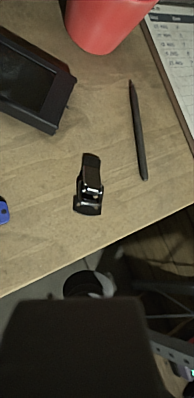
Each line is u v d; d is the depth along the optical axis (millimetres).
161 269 1094
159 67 398
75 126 320
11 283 252
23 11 329
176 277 1028
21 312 61
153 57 400
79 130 321
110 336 54
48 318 59
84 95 336
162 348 637
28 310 62
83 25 314
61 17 350
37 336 54
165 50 410
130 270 1309
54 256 274
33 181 284
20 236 265
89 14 296
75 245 286
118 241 1322
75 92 332
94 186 298
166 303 1150
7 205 267
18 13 325
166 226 977
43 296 1121
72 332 55
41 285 1128
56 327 57
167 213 345
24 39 320
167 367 706
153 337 685
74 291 122
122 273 1289
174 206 352
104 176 320
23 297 1089
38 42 327
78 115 326
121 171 331
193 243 891
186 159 381
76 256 283
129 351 50
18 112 279
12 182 275
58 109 292
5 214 260
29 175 284
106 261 1270
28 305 63
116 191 322
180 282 991
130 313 60
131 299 65
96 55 359
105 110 344
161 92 392
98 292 121
